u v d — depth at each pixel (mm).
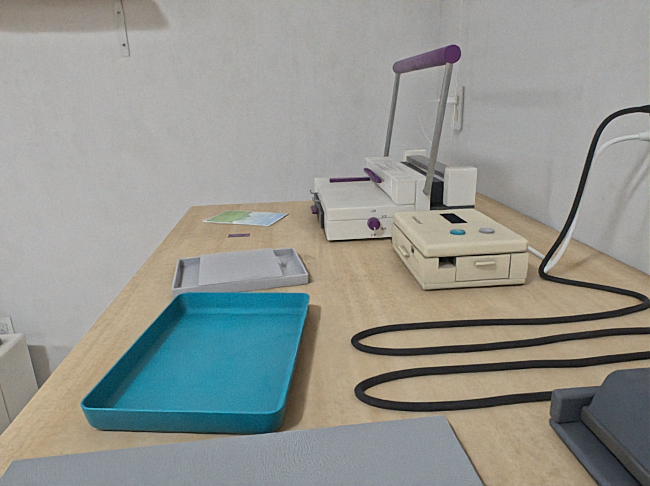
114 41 1364
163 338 498
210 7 1358
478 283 601
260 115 1461
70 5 1327
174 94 1422
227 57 1402
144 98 1419
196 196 1523
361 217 800
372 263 708
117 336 512
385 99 1477
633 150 662
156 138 1457
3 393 1395
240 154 1493
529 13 916
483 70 1137
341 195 892
